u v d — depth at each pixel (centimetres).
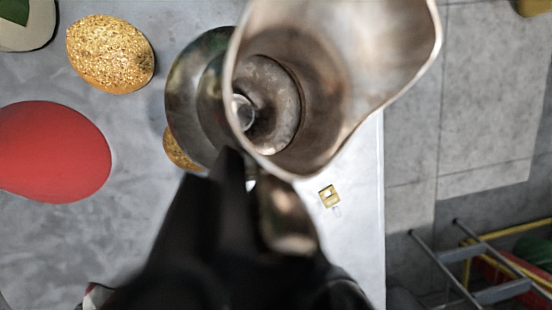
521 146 144.1
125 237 24.1
